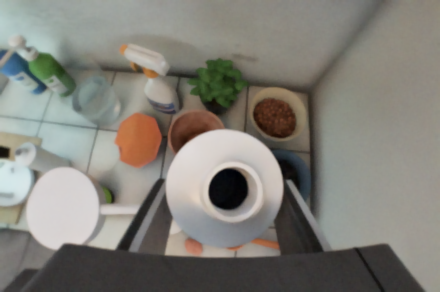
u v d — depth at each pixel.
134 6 0.407
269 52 0.523
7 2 0.385
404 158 0.279
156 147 0.512
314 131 0.616
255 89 0.641
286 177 0.544
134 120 0.525
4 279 0.979
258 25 0.444
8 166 0.466
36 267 1.011
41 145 0.518
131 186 0.517
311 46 0.485
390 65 0.323
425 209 0.229
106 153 0.535
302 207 0.089
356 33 0.425
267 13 0.411
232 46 0.514
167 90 0.491
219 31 0.470
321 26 0.424
